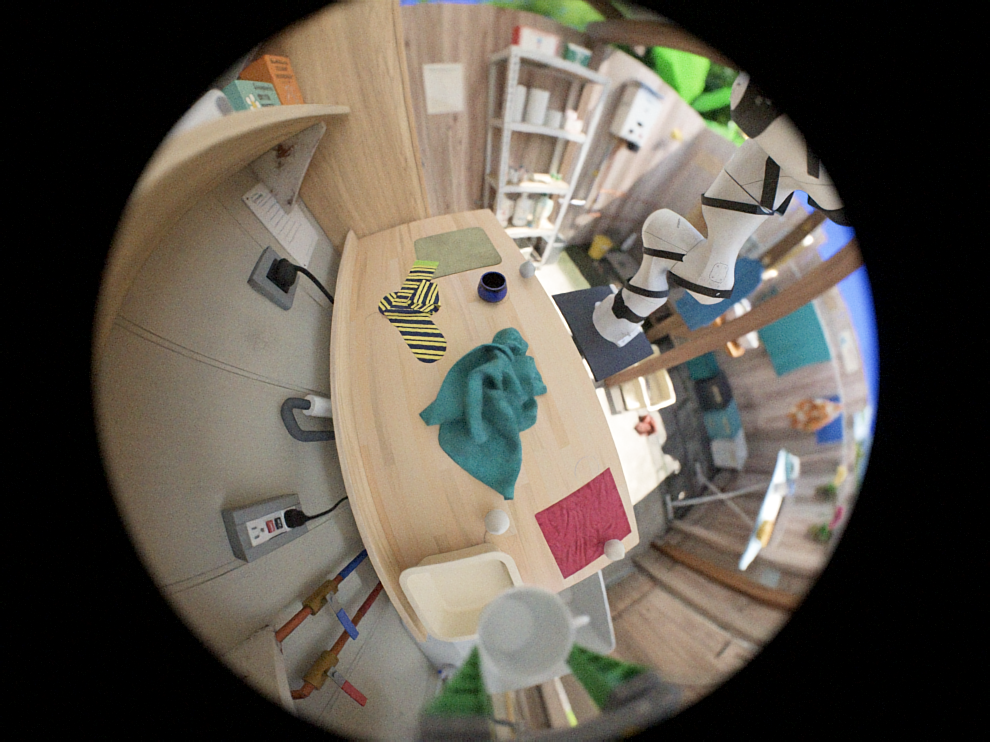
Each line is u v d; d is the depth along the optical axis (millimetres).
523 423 308
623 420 1265
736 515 513
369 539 229
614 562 876
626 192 1161
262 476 156
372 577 254
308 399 293
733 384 1043
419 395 369
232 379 148
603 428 360
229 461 110
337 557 211
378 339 406
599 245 1606
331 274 507
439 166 815
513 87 300
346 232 501
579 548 273
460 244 516
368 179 367
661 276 303
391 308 429
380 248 515
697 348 576
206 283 94
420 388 374
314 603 91
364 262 493
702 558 471
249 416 168
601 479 323
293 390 287
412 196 484
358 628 124
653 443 1203
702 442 1193
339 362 345
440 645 186
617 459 338
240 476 119
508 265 496
